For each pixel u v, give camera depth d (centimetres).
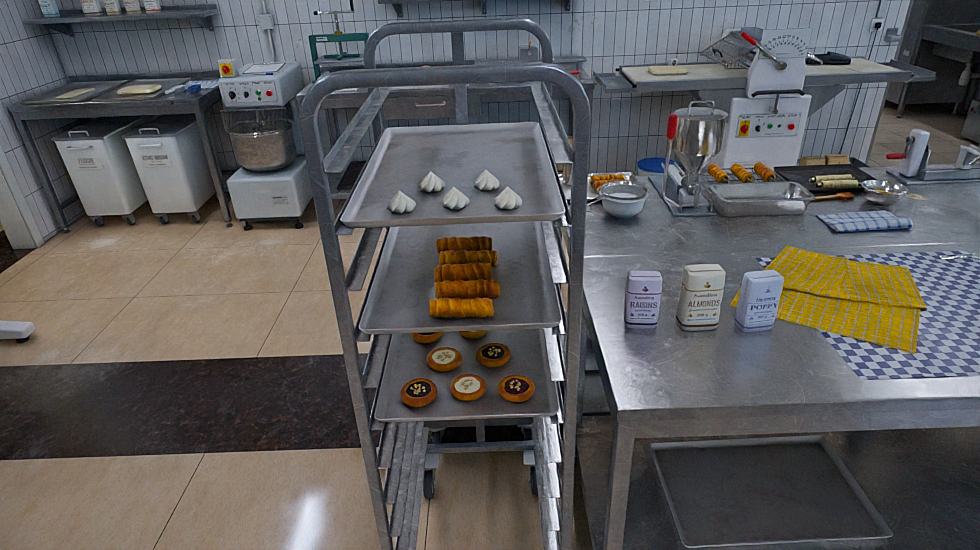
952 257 179.1
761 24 433.2
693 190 212.3
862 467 194.8
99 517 212.8
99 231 430.7
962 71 589.2
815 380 133.8
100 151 404.8
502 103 458.5
